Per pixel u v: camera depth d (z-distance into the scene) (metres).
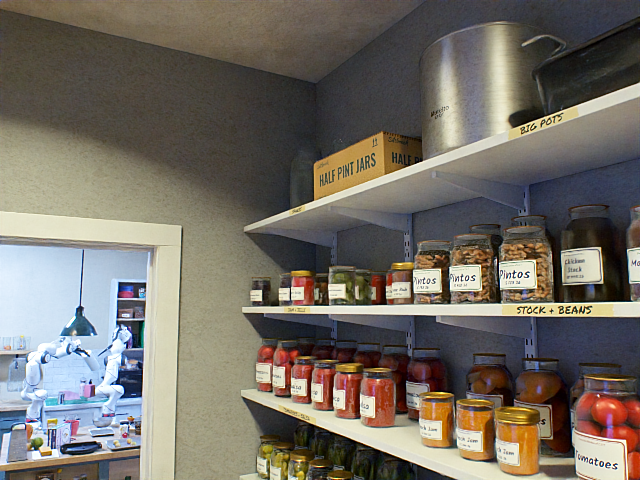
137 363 5.940
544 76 0.785
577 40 1.058
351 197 1.257
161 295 1.645
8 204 1.473
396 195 1.235
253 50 1.788
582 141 0.832
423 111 1.037
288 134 1.962
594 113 0.711
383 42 1.665
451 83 0.957
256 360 1.794
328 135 1.937
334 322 1.791
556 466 0.885
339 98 1.885
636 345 0.916
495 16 1.257
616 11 0.987
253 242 1.840
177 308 1.665
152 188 1.685
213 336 1.729
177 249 1.687
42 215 1.501
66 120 1.577
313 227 1.719
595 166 0.978
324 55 1.824
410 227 1.476
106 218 1.603
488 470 0.869
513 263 0.862
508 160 0.941
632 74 0.670
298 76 1.990
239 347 1.769
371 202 1.316
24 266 5.488
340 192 1.275
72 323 3.677
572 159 0.933
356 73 1.795
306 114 2.013
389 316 1.412
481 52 0.931
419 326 1.427
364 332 1.652
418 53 1.507
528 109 0.910
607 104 0.690
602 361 0.969
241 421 1.742
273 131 1.932
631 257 0.687
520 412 0.869
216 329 1.737
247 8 1.534
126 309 5.719
